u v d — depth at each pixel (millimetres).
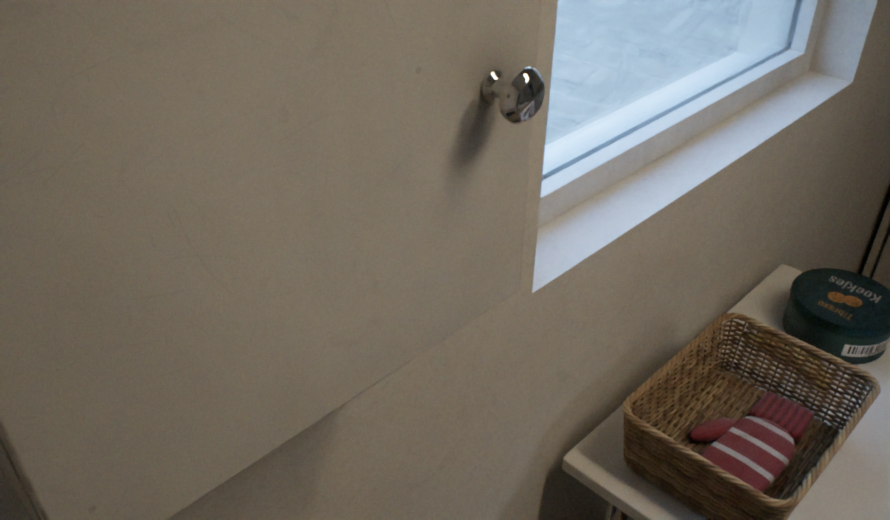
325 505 790
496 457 1036
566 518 1340
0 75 264
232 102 336
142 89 304
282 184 375
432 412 867
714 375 1286
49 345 321
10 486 511
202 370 388
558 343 1027
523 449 1089
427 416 862
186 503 420
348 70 375
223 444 422
